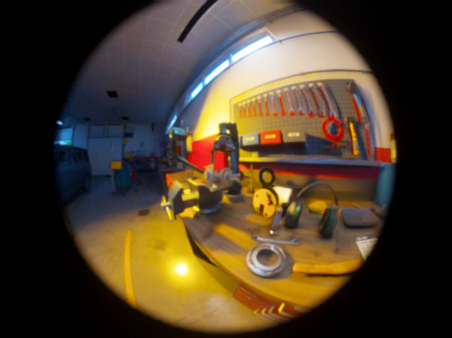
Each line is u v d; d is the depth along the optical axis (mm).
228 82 1040
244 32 563
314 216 254
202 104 1568
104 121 2209
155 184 3156
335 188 306
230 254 182
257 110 748
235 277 108
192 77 1941
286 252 145
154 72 1412
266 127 703
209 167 277
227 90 1063
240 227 315
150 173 5282
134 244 469
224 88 1106
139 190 2227
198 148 1450
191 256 644
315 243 120
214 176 271
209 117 1379
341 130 229
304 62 301
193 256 650
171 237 882
